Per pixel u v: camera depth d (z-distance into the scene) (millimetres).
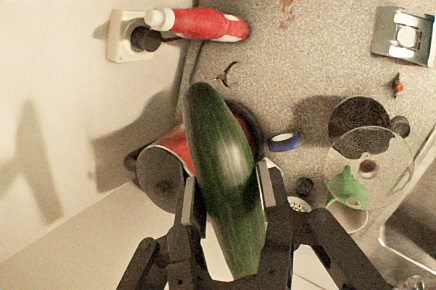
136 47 330
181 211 133
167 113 568
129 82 404
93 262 355
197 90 124
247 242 143
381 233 428
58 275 308
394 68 298
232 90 464
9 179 257
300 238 104
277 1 351
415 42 252
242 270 153
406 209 503
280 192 121
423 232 458
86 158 392
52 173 332
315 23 336
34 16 197
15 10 172
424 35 244
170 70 493
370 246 423
